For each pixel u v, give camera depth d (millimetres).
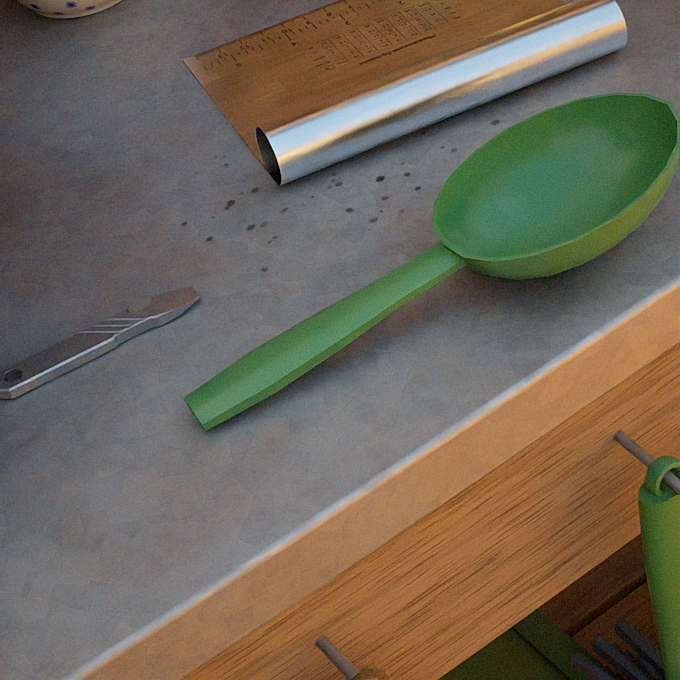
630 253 601
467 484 569
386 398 568
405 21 733
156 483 556
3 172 701
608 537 686
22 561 540
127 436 574
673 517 642
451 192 603
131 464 564
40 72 754
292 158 647
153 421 578
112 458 568
